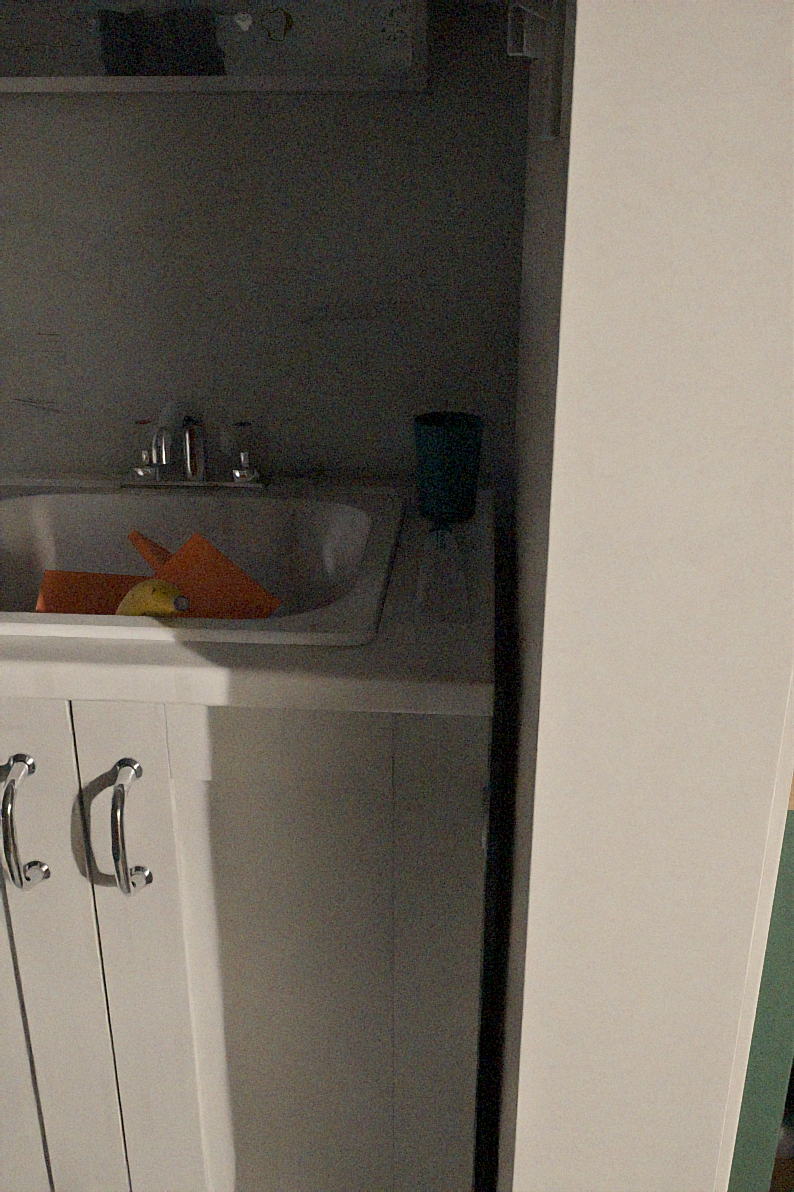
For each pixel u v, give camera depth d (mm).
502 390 1172
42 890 901
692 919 610
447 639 840
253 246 1137
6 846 831
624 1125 669
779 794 584
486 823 840
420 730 820
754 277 483
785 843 671
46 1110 993
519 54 638
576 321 496
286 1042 952
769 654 548
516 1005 733
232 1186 1022
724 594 538
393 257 1130
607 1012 638
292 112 1086
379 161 1097
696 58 453
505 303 1139
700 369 500
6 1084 996
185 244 1141
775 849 596
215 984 934
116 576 998
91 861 887
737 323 491
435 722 816
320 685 790
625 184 473
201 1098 984
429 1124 964
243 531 1146
